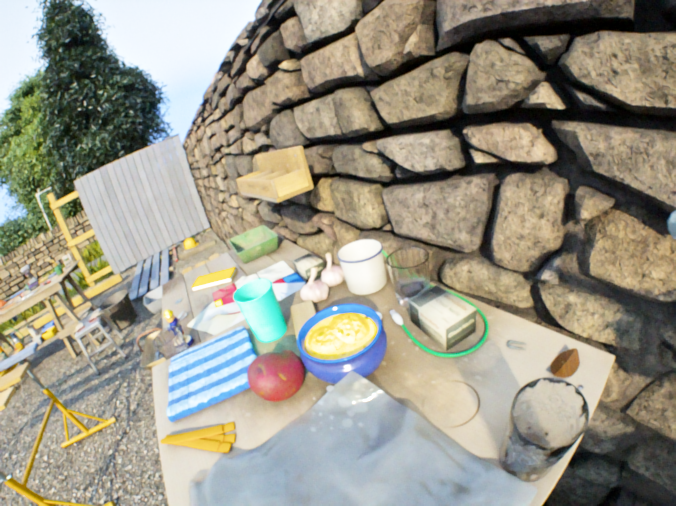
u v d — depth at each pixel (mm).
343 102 628
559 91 318
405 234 687
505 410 283
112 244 3919
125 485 891
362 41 494
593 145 278
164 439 315
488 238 552
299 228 1241
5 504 649
